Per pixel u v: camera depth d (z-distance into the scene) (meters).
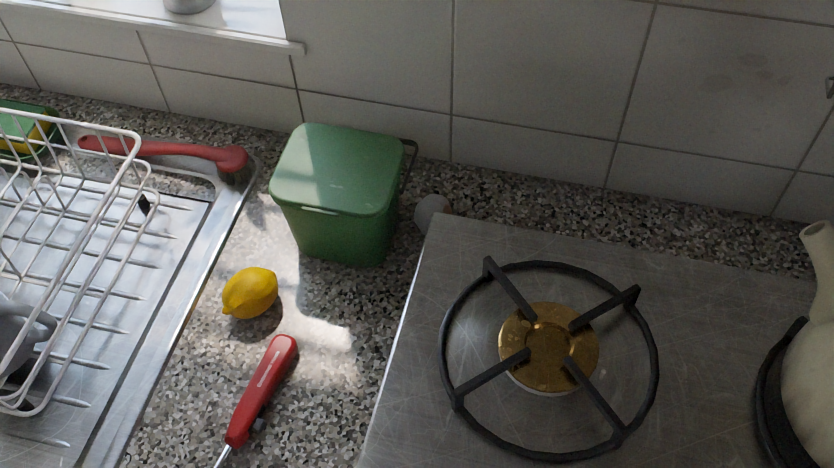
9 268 0.929
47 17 0.976
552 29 0.801
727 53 0.773
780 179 0.895
